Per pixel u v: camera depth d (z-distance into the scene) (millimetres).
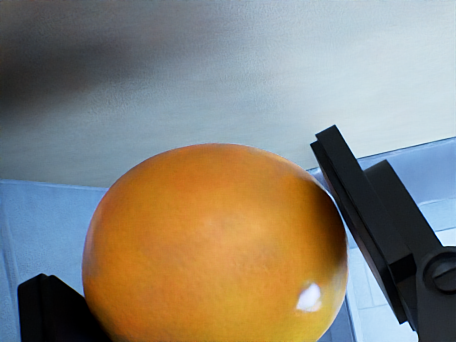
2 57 128
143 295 124
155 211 124
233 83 186
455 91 279
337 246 140
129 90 171
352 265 2236
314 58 177
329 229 138
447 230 2198
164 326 126
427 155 509
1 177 261
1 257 281
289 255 127
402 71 217
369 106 272
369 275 2229
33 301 131
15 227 297
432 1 148
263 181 130
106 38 129
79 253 352
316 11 139
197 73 168
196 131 248
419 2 147
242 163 131
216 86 186
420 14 157
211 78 176
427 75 232
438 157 510
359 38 166
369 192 123
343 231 147
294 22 143
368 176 135
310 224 132
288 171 137
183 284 121
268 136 297
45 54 131
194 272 121
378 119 314
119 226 127
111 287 126
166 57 149
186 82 175
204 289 121
